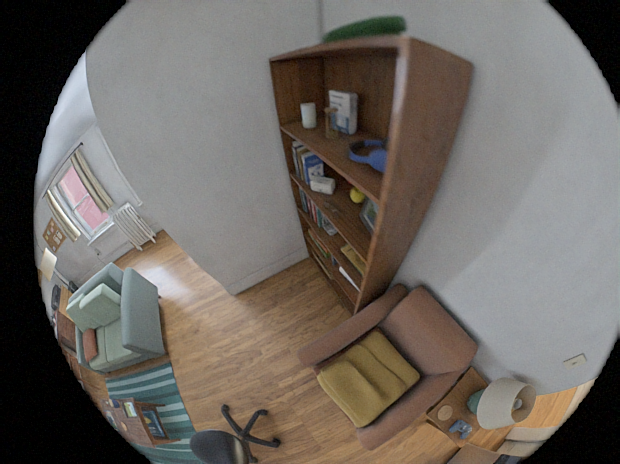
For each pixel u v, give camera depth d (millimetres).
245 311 1518
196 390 919
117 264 1696
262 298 1618
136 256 1845
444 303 842
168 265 1800
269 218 1335
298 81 780
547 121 213
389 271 967
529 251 378
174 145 651
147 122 492
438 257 774
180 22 289
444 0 218
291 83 769
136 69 300
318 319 1496
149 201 701
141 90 383
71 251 902
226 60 552
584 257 196
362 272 954
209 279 1721
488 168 427
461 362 600
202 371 1063
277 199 1270
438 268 799
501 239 465
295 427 843
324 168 1160
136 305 980
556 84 140
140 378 766
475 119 393
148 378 813
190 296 1561
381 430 531
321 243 1389
